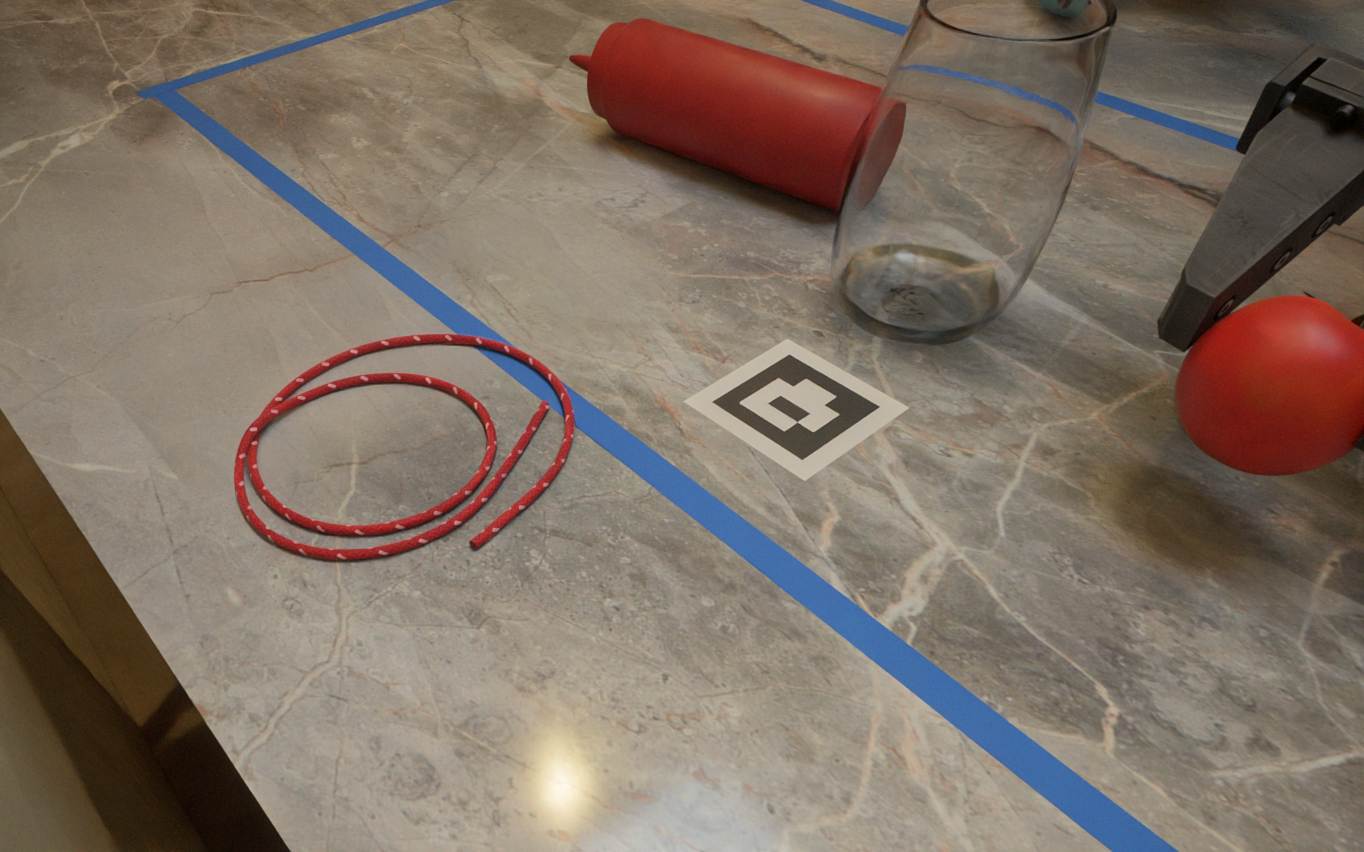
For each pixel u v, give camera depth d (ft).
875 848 0.807
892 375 1.203
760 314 1.296
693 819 0.830
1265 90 0.910
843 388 1.188
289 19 2.049
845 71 1.774
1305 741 0.855
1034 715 0.882
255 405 1.215
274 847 3.790
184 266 1.434
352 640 0.968
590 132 1.659
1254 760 0.845
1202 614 0.948
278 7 2.096
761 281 1.346
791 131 1.362
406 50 1.919
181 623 0.991
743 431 1.144
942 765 0.853
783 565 1.008
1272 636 0.928
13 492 5.170
